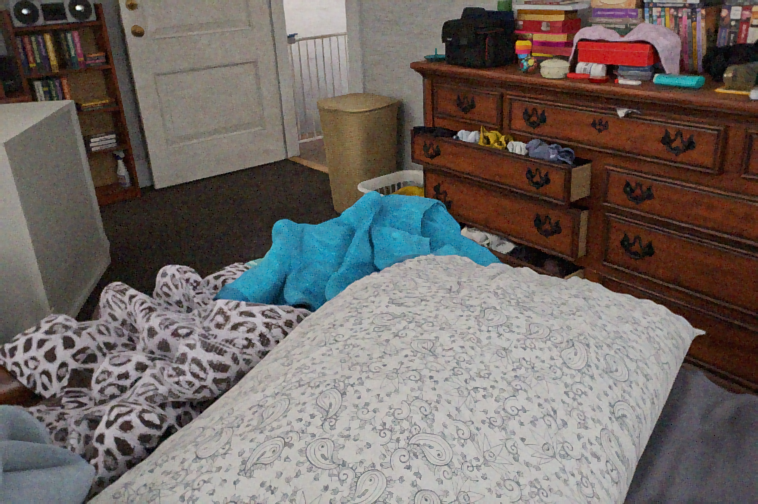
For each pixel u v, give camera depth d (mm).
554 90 2227
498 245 2595
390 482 629
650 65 2081
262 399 759
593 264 2319
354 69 3798
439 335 809
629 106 2048
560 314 871
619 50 2098
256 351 990
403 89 3548
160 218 3799
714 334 2029
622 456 737
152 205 4013
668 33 2040
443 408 695
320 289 1327
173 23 4046
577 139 2191
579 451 698
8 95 3422
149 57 4015
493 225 2561
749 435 901
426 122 2788
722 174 1885
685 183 1936
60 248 2719
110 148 3998
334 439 677
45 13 3611
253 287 1268
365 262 1354
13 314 2514
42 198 2592
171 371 909
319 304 1299
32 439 889
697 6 2104
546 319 857
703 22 2101
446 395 712
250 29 4340
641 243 2136
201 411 958
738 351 1985
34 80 3707
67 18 3682
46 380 1104
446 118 2670
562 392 747
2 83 3465
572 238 2281
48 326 1161
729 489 851
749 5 2046
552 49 2406
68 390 1057
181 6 4047
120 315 1200
